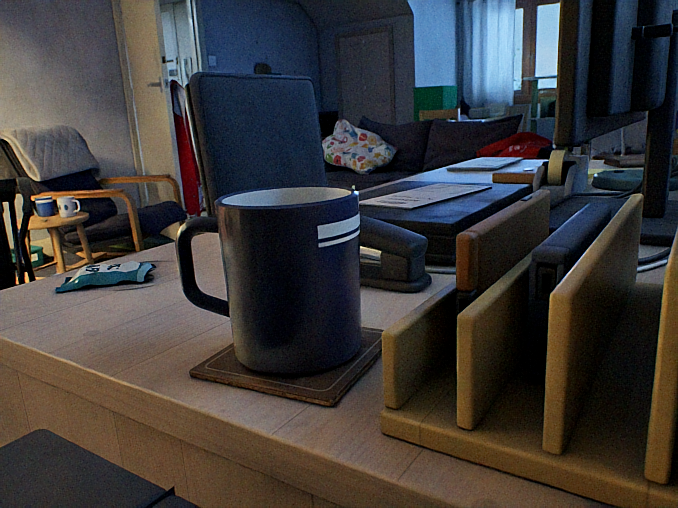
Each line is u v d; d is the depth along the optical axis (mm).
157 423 308
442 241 503
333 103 6308
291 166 1302
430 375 276
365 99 6069
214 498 313
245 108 1166
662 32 472
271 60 5610
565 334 198
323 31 6153
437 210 562
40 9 3666
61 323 418
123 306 449
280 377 302
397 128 4332
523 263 284
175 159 3834
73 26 3865
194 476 319
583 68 413
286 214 275
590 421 233
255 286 289
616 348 299
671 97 575
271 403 285
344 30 6006
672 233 540
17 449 229
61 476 210
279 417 272
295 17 5856
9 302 475
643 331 319
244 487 294
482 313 224
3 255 1921
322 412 274
